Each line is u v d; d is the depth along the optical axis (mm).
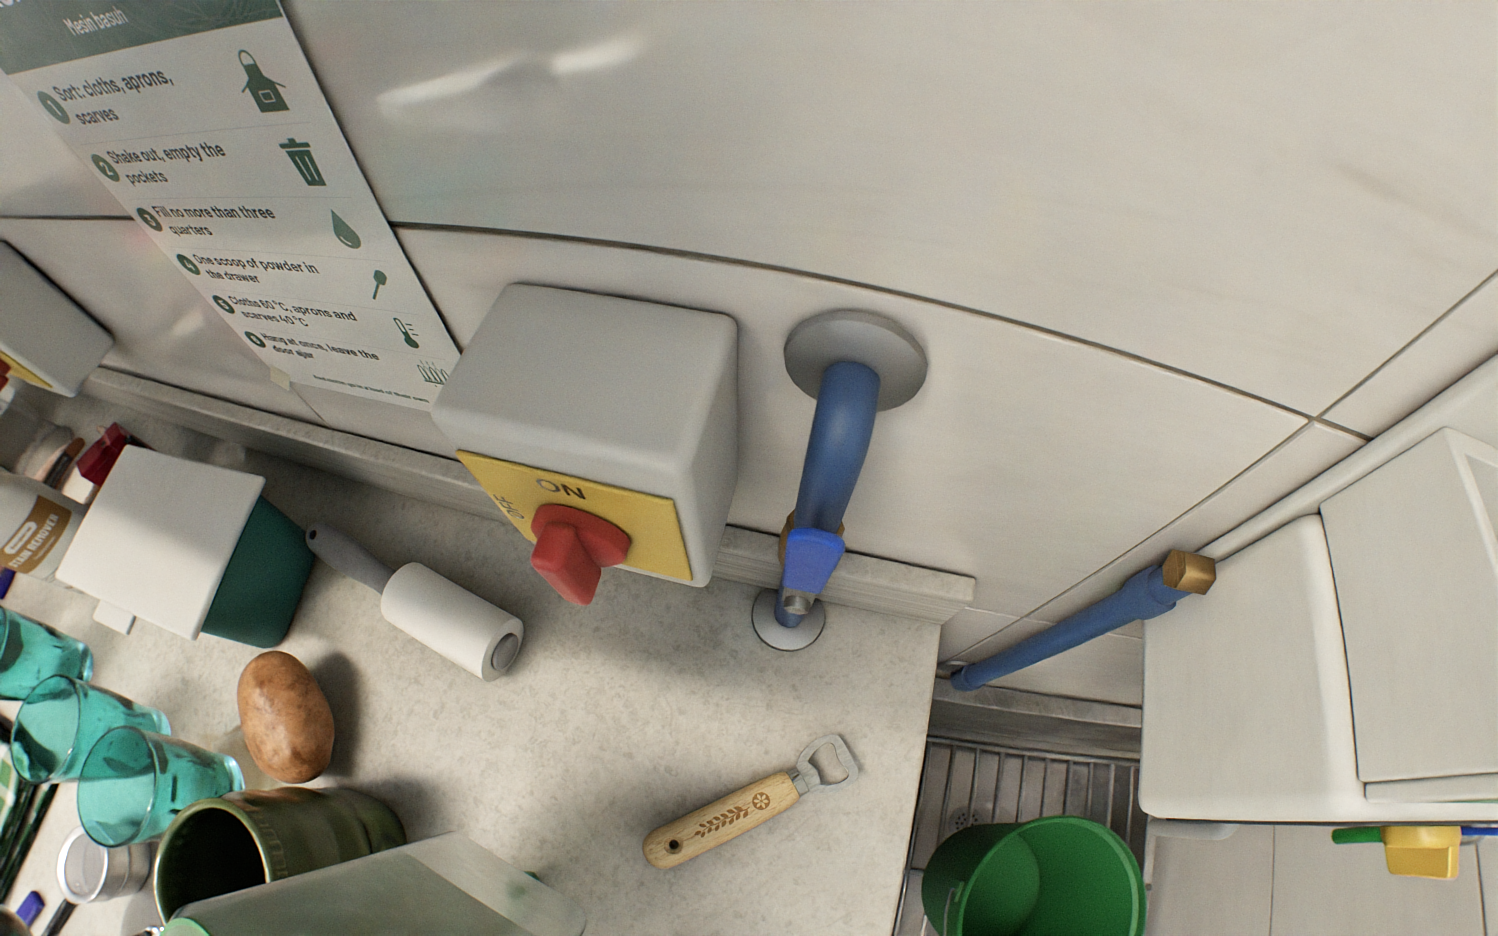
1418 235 106
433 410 184
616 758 378
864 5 109
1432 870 182
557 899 266
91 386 448
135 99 140
